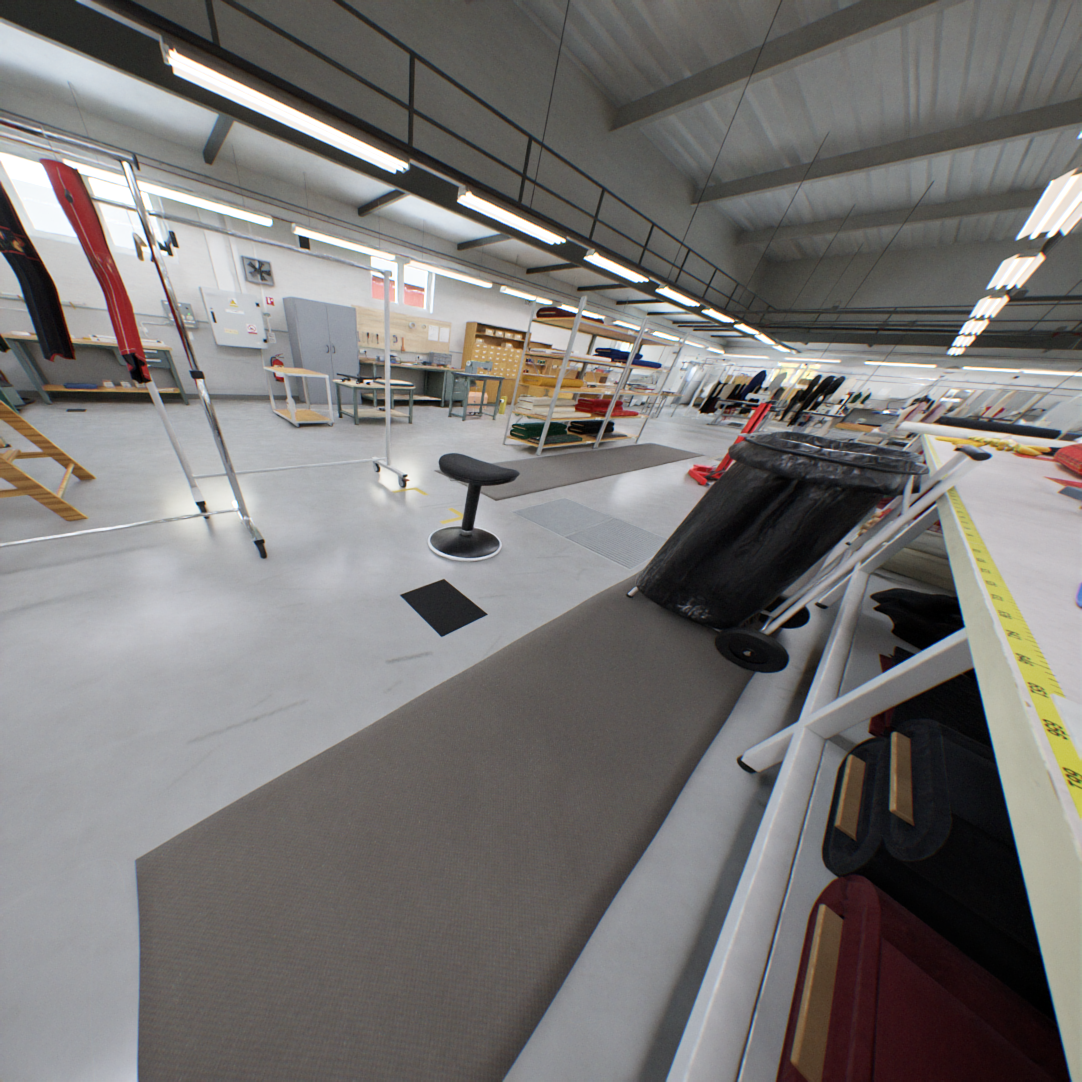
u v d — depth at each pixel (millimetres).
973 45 4529
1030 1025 338
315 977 529
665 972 570
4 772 730
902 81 5073
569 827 734
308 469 2663
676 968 575
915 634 1019
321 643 1127
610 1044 504
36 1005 487
